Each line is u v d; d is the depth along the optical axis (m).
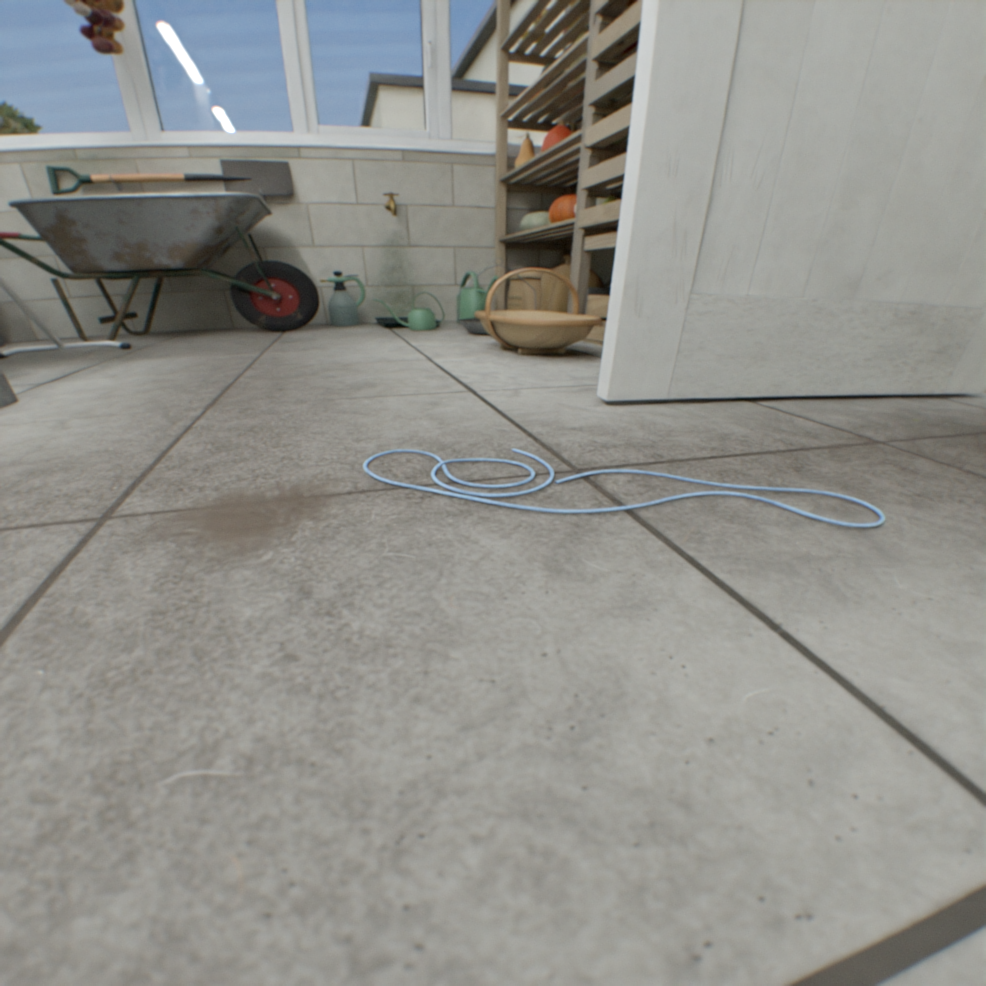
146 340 1.891
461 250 2.363
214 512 0.421
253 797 0.186
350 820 0.178
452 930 0.143
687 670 0.254
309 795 0.187
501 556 0.361
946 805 0.177
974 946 0.130
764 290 0.717
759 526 0.406
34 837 0.161
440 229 2.277
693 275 0.678
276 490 0.466
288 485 0.478
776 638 0.276
